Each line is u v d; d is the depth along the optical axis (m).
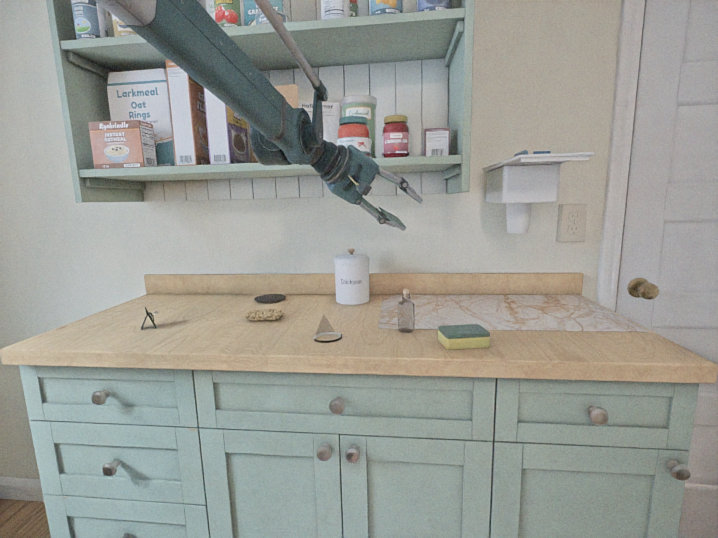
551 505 0.819
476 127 1.176
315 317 1.035
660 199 1.155
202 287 1.336
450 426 0.806
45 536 1.439
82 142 1.069
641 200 1.161
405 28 0.933
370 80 1.176
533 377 0.732
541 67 1.128
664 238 1.182
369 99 1.041
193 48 0.405
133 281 1.400
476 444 0.806
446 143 0.997
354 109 1.042
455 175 1.012
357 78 1.179
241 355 0.794
